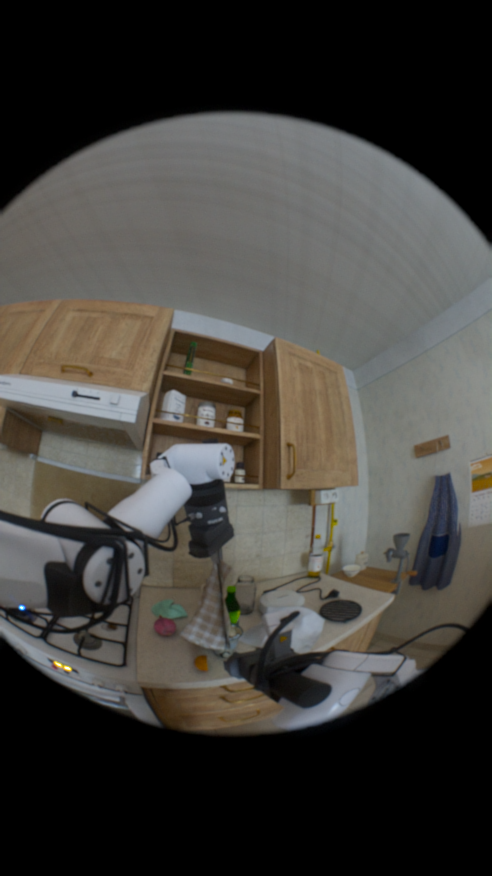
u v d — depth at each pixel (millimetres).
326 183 296
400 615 543
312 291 970
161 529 231
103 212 409
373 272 708
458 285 414
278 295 1044
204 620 304
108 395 441
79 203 281
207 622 300
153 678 136
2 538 55
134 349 660
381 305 915
